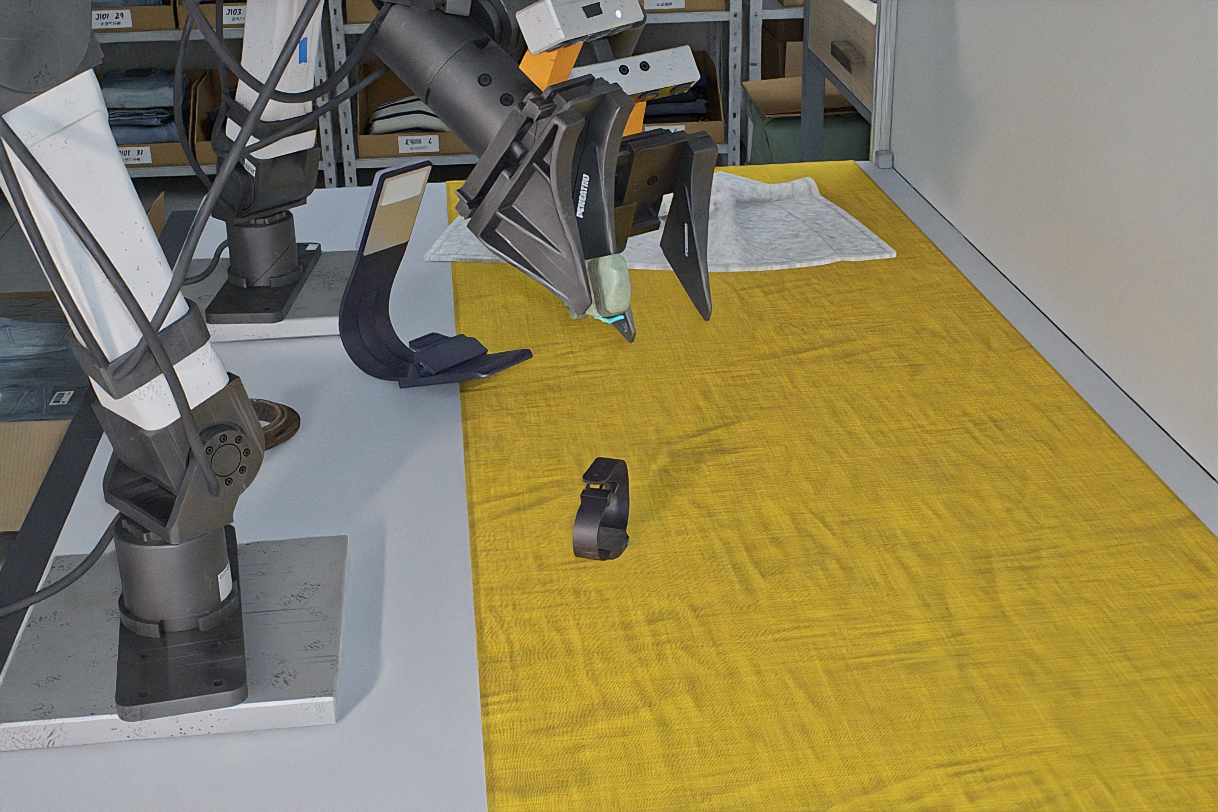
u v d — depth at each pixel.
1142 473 1.139
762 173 1.874
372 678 0.921
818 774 0.829
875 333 1.398
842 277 1.534
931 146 1.736
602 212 0.958
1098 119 1.290
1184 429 1.173
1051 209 1.403
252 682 0.887
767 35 4.905
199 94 4.771
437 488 1.142
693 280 1.112
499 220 0.947
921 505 1.101
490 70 0.929
